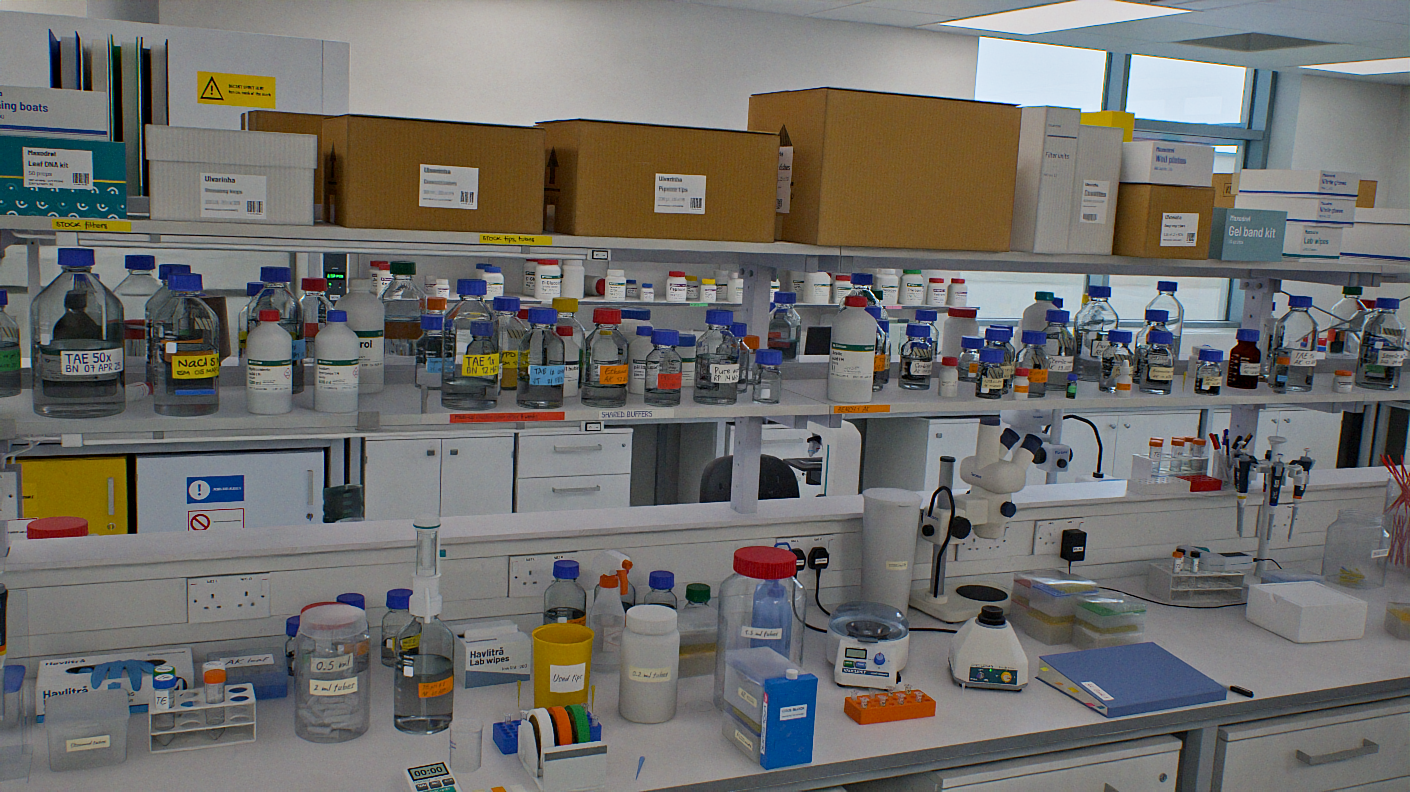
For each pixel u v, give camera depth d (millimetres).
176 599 2421
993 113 2564
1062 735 2363
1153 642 2715
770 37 6220
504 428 2307
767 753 2119
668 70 6041
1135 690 2491
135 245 2019
